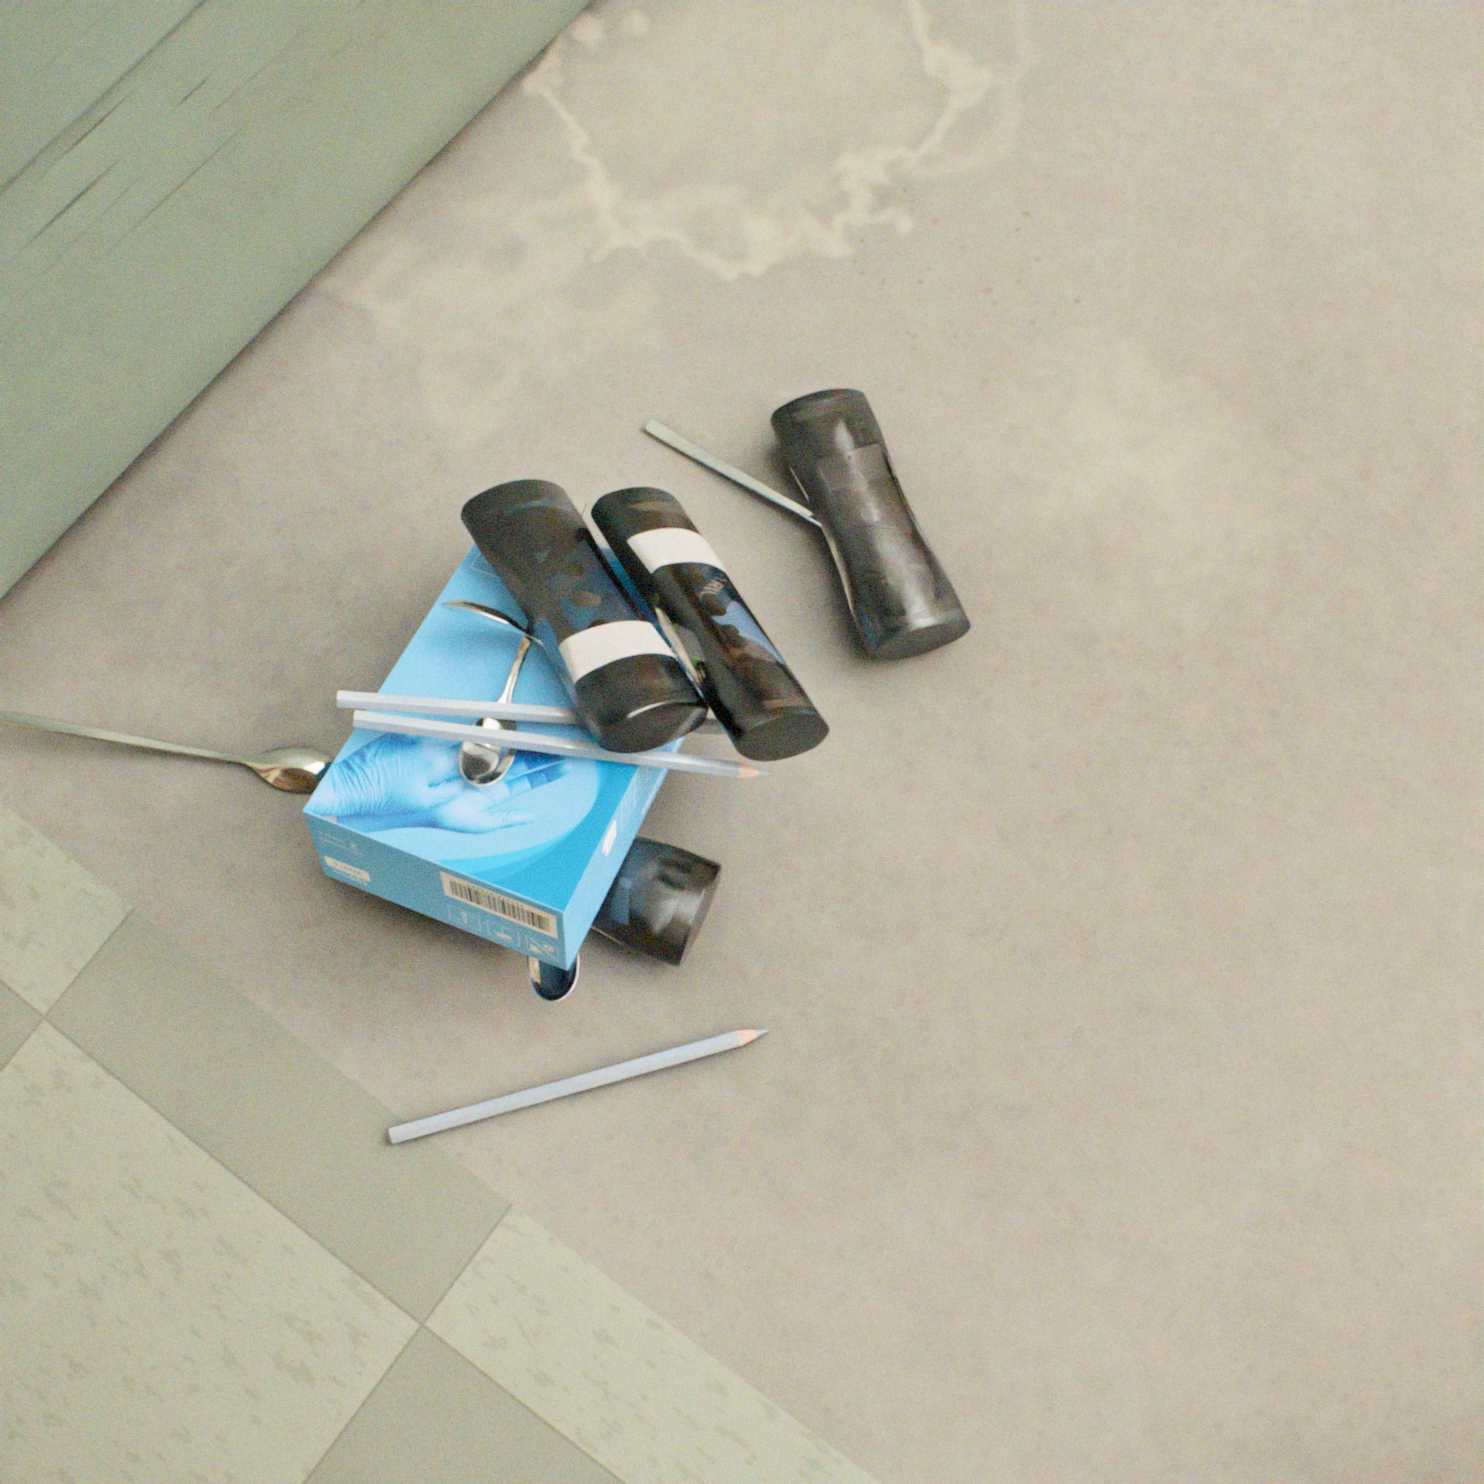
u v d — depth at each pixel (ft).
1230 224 2.748
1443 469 2.604
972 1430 2.181
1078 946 2.378
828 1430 2.183
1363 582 2.546
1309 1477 2.155
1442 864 2.408
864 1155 2.292
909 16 2.888
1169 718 2.482
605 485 2.611
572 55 2.870
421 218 2.770
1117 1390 2.193
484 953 2.385
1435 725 2.473
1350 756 2.460
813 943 2.384
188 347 2.527
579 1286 2.243
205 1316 2.235
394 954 2.386
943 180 2.780
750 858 2.424
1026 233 2.746
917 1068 2.328
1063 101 2.828
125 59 2.042
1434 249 2.730
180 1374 2.212
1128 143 2.800
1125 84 2.838
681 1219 2.269
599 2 2.906
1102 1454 2.169
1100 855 2.419
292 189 2.500
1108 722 2.481
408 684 2.226
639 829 2.439
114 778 2.473
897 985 2.364
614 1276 2.247
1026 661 2.512
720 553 2.573
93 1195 2.286
